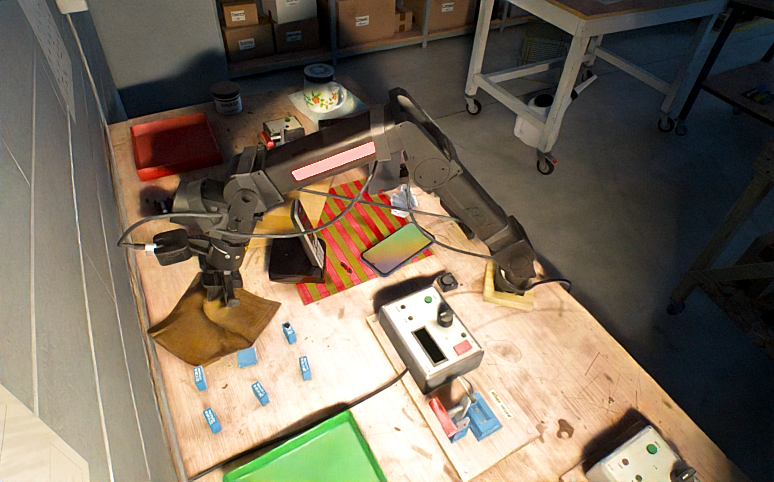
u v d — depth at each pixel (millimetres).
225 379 736
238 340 775
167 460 630
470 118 2823
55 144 617
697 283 1649
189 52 2586
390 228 991
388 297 862
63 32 1039
